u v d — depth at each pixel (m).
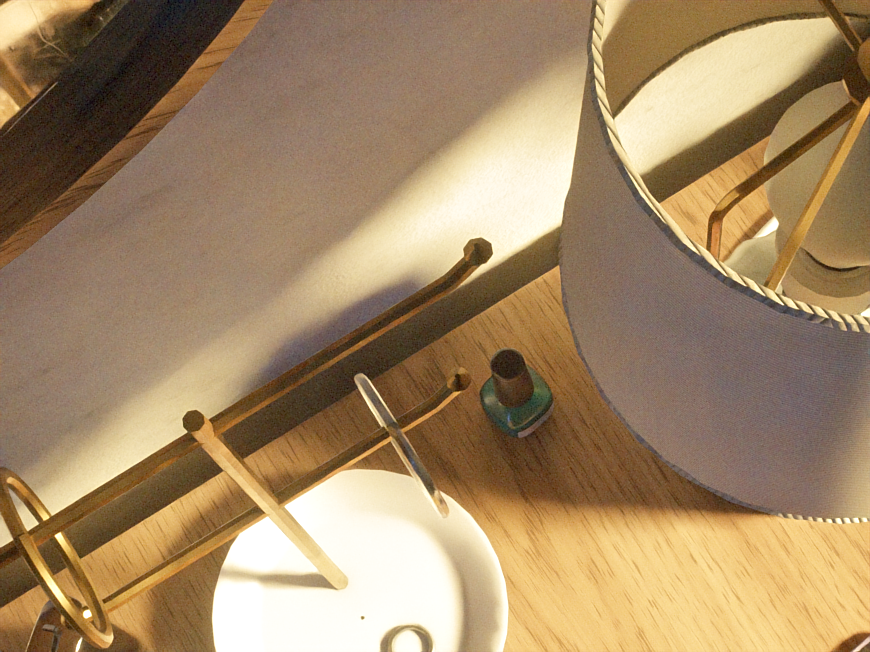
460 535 0.857
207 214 0.715
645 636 0.849
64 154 0.579
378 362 0.967
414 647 0.851
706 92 0.895
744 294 0.489
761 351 0.516
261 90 0.656
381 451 0.888
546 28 0.739
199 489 0.893
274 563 0.869
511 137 0.813
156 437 0.884
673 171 0.966
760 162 0.912
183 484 0.961
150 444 0.888
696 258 0.490
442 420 0.890
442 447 0.886
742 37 0.860
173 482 0.951
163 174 0.669
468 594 0.855
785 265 0.493
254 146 0.689
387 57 0.687
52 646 0.776
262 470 0.892
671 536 0.861
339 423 0.895
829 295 0.640
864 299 0.654
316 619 0.859
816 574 0.848
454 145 0.788
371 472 0.865
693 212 0.908
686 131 0.926
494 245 0.915
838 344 0.493
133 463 0.897
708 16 0.666
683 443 0.618
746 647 0.842
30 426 0.792
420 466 0.701
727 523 0.860
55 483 0.863
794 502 0.620
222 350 0.839
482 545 0.850
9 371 0.735
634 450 0.875
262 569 0.867
